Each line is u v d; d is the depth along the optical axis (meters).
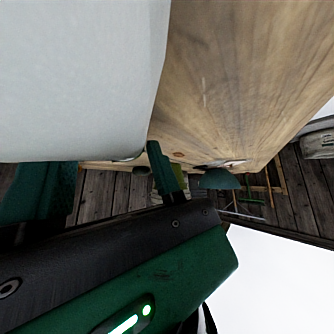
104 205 0.487
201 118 0.081
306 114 0.076
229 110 0.072
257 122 0.087
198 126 0.093
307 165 1.025
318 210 0.941
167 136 0.114
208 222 0.051
